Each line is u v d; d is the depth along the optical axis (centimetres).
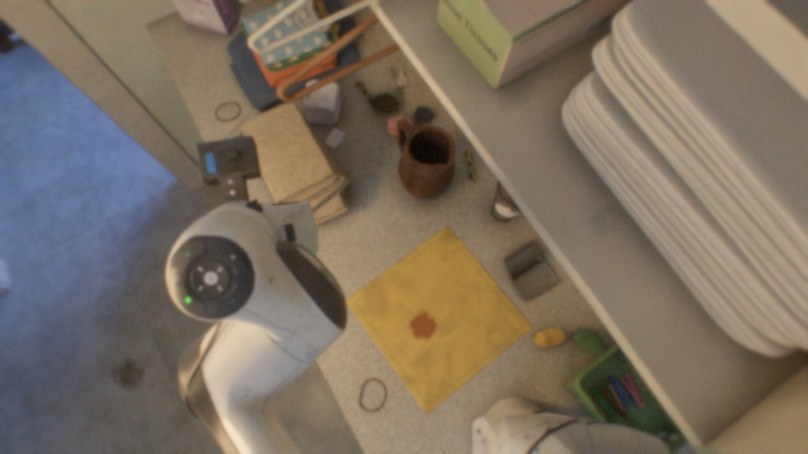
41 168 215.4
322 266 47.1
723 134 32.2
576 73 51.0
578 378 87.2
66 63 123.9
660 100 35.6
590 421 61.6
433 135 99.6
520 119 49.0
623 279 43.1
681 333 41.4
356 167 113.2
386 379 96.5
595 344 95.4
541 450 56.3
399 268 104.1
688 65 34.2
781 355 38.1
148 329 190.0
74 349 187.2
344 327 44.5
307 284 41.6
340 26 124.8
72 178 213.6
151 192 211.0
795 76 18.9
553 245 44.8
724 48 34.7
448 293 102.2
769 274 34.2
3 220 206.6
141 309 192.8
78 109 226.4
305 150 94.5
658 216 41.7
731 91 33.4
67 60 123.3
